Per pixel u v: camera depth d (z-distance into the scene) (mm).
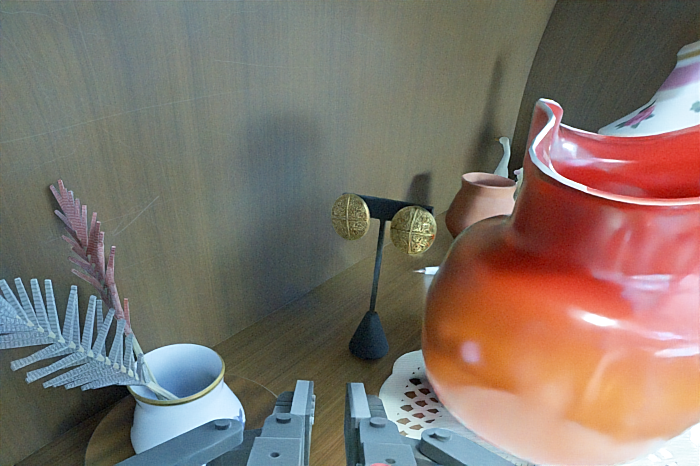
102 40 214
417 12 409
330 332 403
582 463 225
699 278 193
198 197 306
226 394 249
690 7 632
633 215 175
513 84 691
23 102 199
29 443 279
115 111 233
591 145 252
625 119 532
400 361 365
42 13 196
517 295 205
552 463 234
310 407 144
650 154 238
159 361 253
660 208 168
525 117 764
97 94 222
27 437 276
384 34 384
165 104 255
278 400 159
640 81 663
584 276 197
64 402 288
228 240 345
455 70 517
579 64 687
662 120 505
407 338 395
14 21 191
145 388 247
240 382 315
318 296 458
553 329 194
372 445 106
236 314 388
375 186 485
